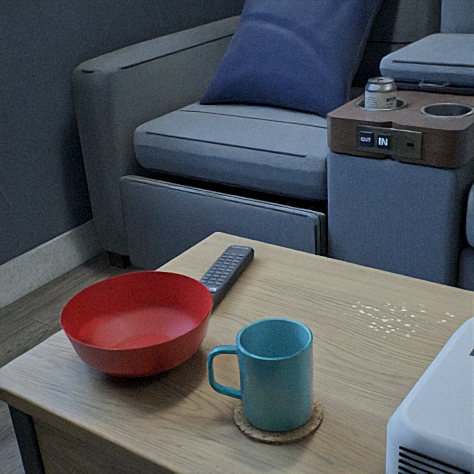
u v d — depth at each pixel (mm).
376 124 1457
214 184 1981
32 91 1973
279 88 1883
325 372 876
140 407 841
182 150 1836
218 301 1038
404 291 1038
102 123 1932
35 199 2057
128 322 980
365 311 996
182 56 2080
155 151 1894
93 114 1933
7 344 1849
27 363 940
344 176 1550
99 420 825
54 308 2000
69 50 2049
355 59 1841
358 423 789
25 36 1919
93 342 938
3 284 2007
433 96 1597
